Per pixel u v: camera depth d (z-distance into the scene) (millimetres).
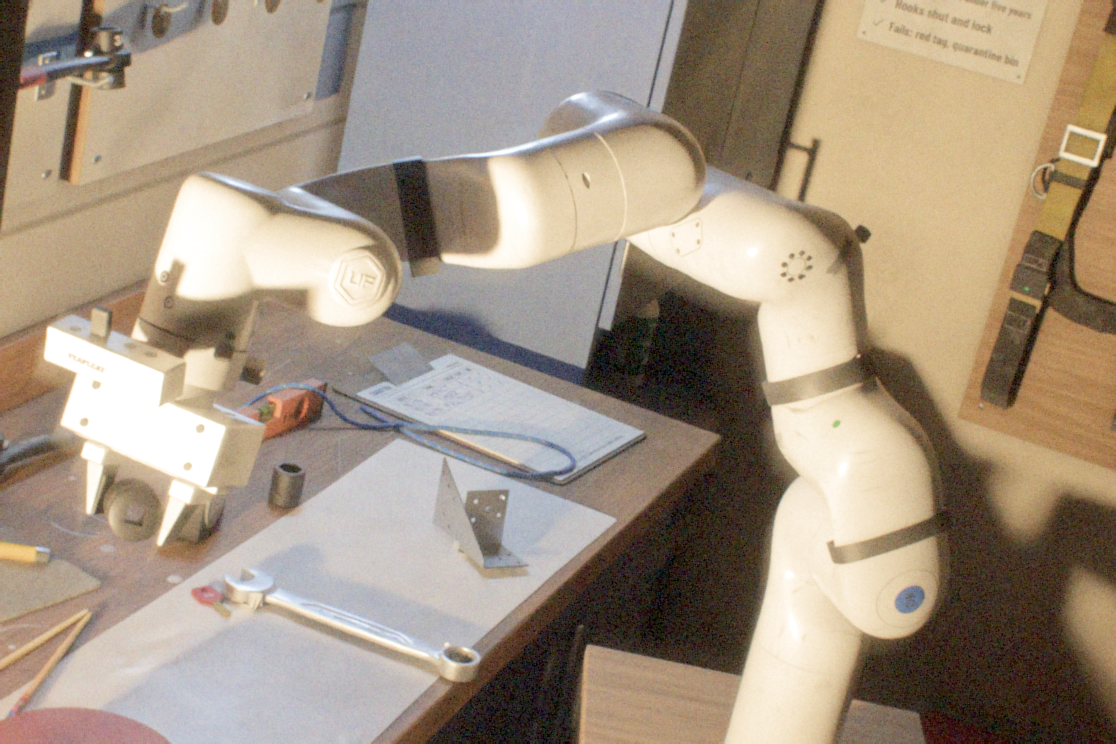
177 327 1377
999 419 3280
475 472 2387
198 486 1399
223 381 1396
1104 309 3146
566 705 2523
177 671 1862
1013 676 3398
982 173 3214
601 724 1942
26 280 2273
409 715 1877
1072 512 3293
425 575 2129
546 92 2711
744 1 2848
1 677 1797
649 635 3520
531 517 2308
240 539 2121
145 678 1841
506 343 2823
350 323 1421
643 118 1543
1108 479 3259
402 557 2156
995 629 3389
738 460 3484
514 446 2467
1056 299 3172
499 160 1490
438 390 2577
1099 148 3056
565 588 2188
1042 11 3118
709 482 3514
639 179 1513
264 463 2296
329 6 2680
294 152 2769
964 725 3393
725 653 3582
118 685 1821
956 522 3369
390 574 2116
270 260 1384
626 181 1508
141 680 1837
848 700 1817
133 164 2360
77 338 1330
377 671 1934
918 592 1688
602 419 2601
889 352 3340
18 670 1813
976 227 3238
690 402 3392
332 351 2638
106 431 1404
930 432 3348
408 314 2868
